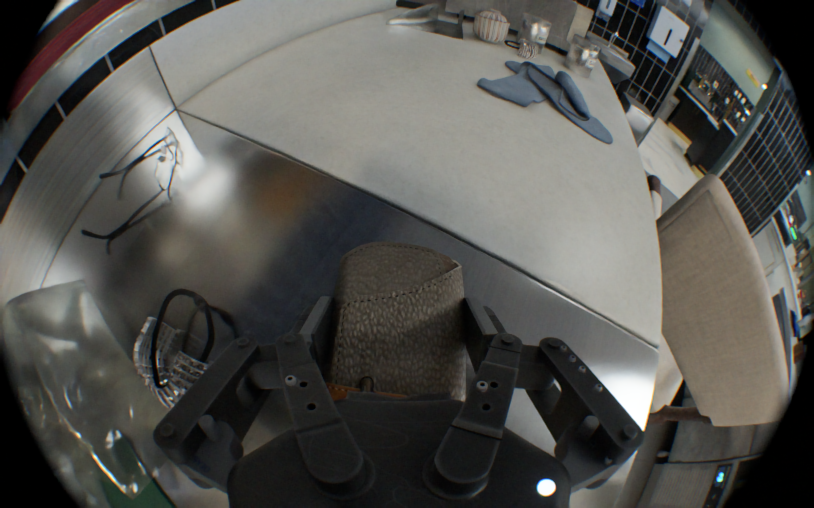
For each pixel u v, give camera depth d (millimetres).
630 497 479
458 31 467
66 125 98
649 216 205
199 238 164
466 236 177
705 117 2046
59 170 111
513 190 202
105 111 158
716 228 175
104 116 160
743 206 973
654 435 656
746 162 748
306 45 385
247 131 233
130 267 144
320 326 105
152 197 174
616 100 385
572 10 374
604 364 130
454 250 171
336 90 276
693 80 1907
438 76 308
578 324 145
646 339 138
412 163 211
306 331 97
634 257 176
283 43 402
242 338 83
